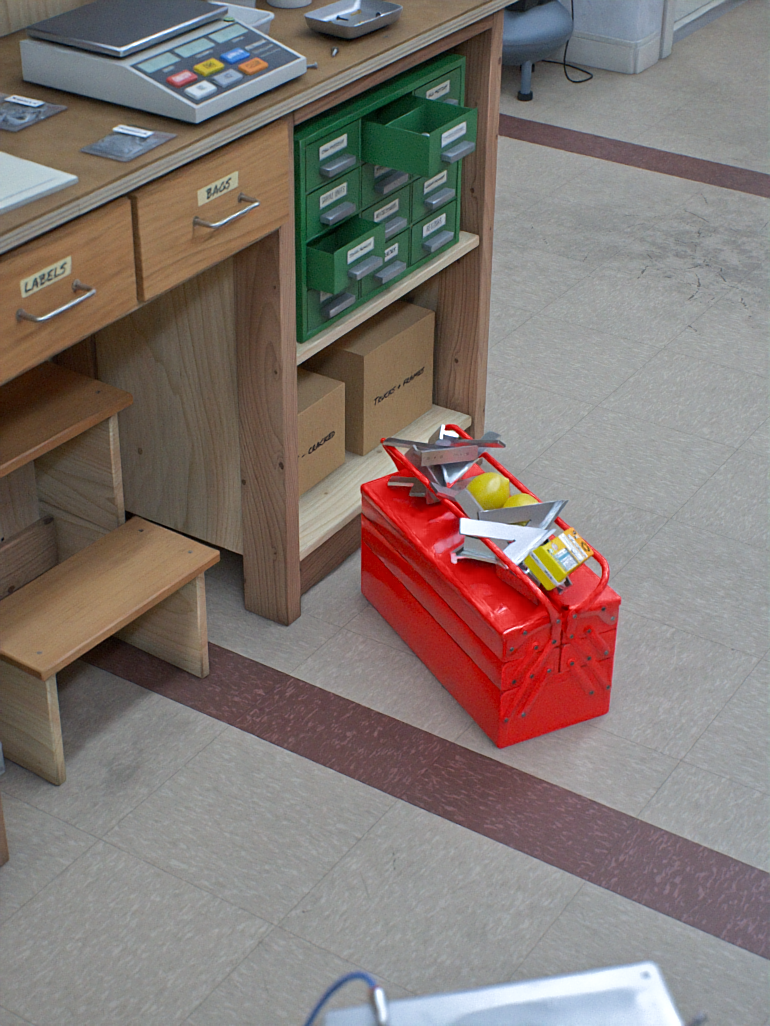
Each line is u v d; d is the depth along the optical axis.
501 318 3.978
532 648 2.651
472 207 3.151
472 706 2.771
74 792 2.635
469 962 2.363
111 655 2.917
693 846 2.555
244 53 2.485
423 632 2.871
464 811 2.611
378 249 2.815
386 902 2.454
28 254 2.147
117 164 2.266
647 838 2.568
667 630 2.995
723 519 3.288
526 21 5.049
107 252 2.271
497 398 3.667
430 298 3.303
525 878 2.496
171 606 2.831
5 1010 2.284
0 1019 2.271
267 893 2.465
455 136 2.770
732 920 2.433
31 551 2.891
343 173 2.757
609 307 4.032
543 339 3.894
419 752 2.722
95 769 2.679
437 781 2.666
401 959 2.366
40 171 2.225
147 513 3.070
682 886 2.487
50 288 2.199
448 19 2.797
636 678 2.883
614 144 4.889
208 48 2.482
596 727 2.777
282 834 2.565
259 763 2.695
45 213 2.140
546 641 2.661
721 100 5.198
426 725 2.776
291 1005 2.297
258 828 2.575
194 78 2.401
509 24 5.041
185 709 2.802
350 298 2.851
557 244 4.321
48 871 2.496
